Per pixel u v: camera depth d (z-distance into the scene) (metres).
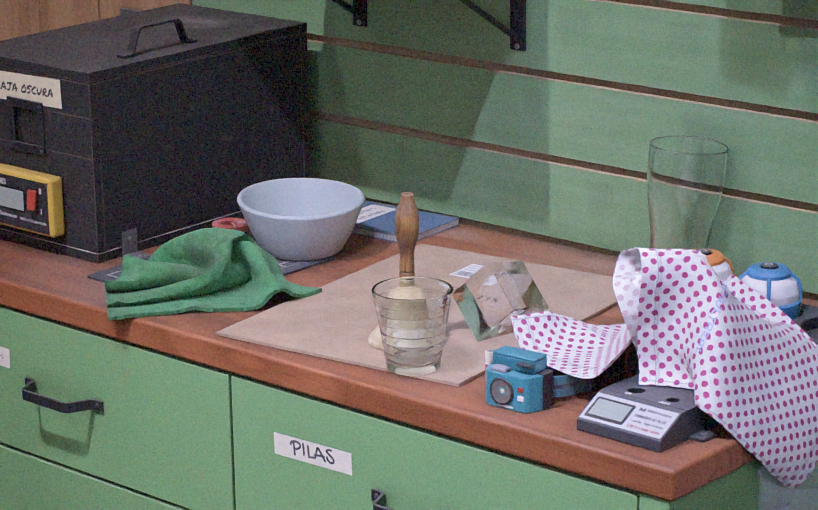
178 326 2.611
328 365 2.475
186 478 2.654
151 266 2.687
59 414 2.784
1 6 3.525
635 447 2.231
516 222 2.916
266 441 2.548
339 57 3.053
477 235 2.916
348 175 3.092
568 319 2.468
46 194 2.845
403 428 2.403
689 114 2.702
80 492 2.792
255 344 2.546
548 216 2.879
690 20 2.670
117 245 2.861
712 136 2.687
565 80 2.827
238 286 2.721
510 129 2.887
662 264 2.262
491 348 2.499
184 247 2.741
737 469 2.266
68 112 2.816
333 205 2.894
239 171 2.989
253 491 2.582
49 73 2.822
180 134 2.902
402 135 3.010
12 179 2.882
